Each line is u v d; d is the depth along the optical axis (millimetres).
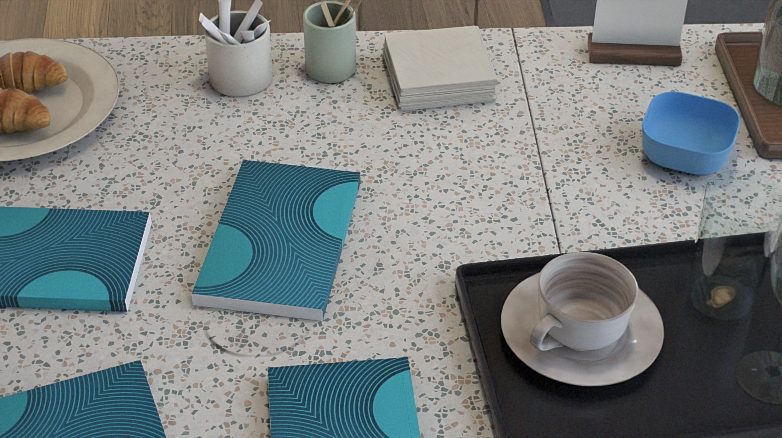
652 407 1136
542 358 1159
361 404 1125
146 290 1248
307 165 1391
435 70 1465
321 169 1362
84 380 1142
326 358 1185
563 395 1145
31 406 1119
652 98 1487
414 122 1449
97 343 1196
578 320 1124
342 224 1298
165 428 1123
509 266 1254
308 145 1417
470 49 1497
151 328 1211
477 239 1306
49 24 3236
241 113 1459
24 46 1523
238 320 1220
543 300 1143
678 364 1174
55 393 1131
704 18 3275
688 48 1563
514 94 1490
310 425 1107
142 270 1269
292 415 1115
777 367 1172
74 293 1223
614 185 1371
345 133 1433
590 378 1140
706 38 1580
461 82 1448
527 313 1201
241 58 1445
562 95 1489
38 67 1451
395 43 1504
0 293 1222
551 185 1370
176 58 1538
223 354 1188
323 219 1304
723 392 1149
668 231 1318
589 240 1307
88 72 1488
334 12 1501
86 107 1445
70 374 1168
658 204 1349
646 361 1155
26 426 1103
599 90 1497
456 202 1348
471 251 1293
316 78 1502
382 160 1399
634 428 1118
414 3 3319
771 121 1445
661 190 1365
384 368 1156
